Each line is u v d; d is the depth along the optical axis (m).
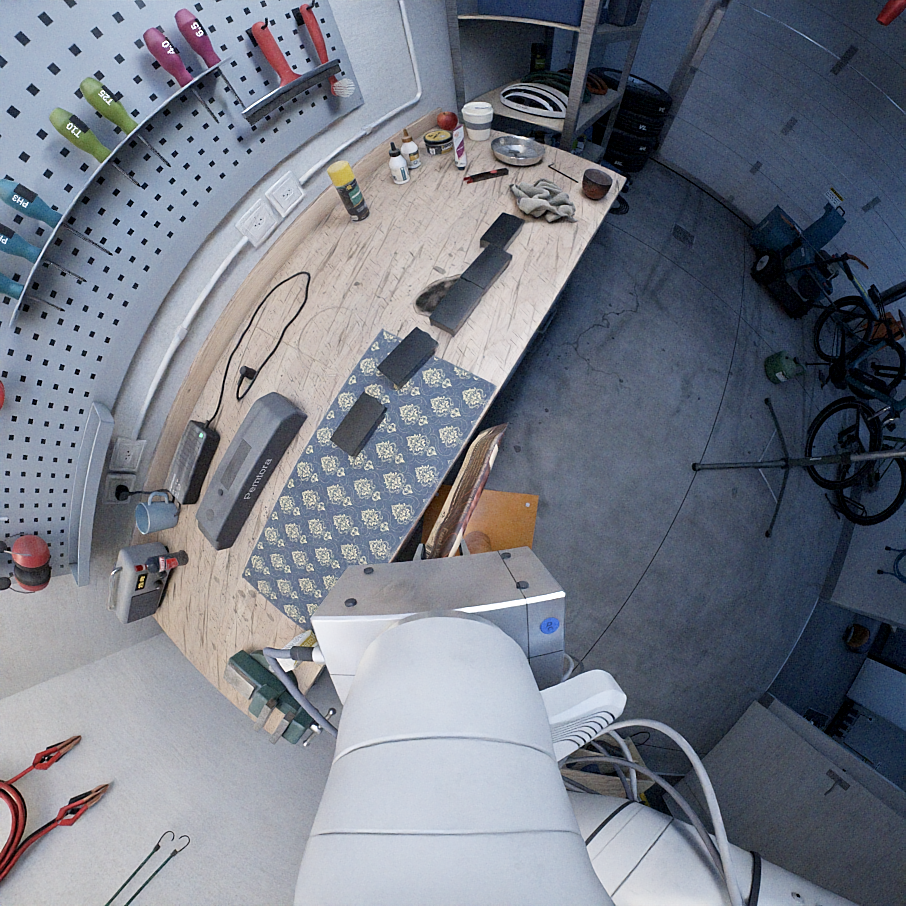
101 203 0.140
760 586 1.150
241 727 0.658
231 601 0.550
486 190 0.550
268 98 0.207
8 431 0.143
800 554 1.102
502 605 0.117
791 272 0.866
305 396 0.557
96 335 0.274
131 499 0.515
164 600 0.578
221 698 0.718
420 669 0.075
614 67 0.686
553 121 0.532
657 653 1.222
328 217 0.592
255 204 0.418
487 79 0.516
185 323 0.455
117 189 0.148
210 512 0.488
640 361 1.346
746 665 1.097
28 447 0.193
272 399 0.506
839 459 0.554
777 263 0.953
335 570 0.525
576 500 1.344
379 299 0.554
